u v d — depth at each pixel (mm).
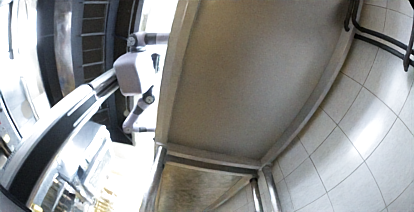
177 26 376
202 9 342
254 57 423
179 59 389
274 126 599
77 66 1530
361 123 268
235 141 664
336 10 253
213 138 656
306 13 301
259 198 651
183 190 1053
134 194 3972
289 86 475
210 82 488
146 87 881
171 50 423
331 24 295
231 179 905
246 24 361
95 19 1333
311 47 370
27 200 139
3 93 284
